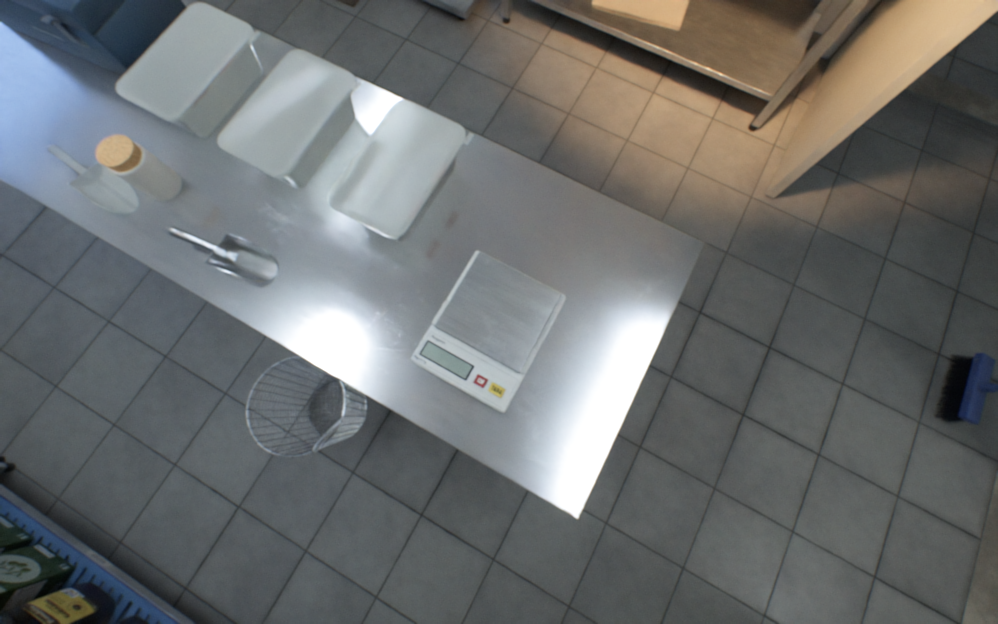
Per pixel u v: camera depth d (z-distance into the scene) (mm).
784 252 1791
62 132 943
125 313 1727
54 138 939
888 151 1916
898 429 1605
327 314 834
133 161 796
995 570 1482
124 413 1625
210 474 1568
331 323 830
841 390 1643
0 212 1845
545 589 1469
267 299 842
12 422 1617
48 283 1760
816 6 1851
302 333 824
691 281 1758
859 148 1921
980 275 1763
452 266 860
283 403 1633
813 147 1587
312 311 836
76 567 1346
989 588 1468
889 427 1607
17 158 926
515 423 780
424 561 1492
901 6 1518
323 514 1532
